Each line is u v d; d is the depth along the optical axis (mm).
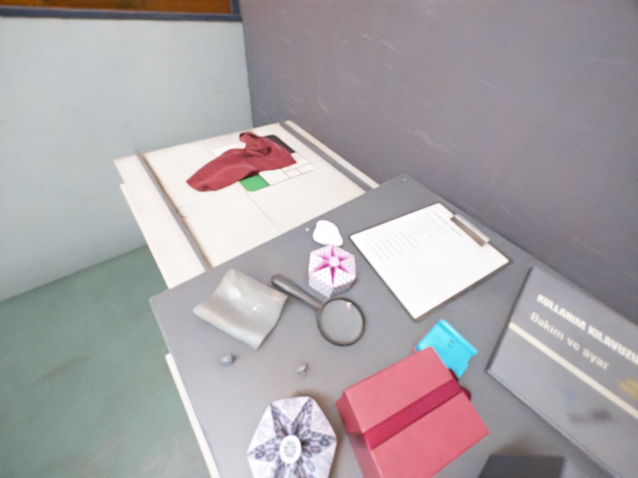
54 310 1360
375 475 243
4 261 1256
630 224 510
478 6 548
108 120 1159
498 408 362
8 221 1166
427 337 395
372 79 820
